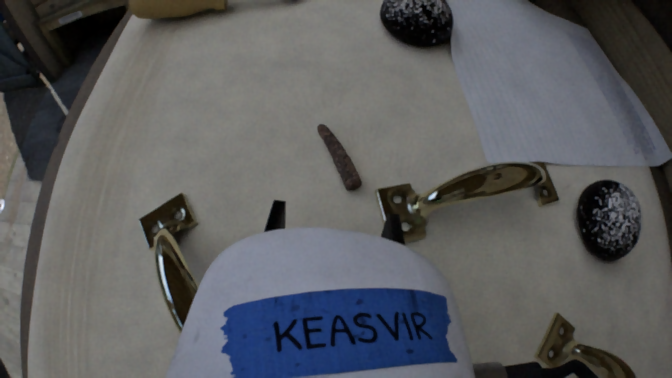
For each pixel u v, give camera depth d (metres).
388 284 0.062
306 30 0.198
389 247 0.073
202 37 0.190
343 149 0.154
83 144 0.149
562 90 0.208
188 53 0.183
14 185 0.979
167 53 0.182
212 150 0.155
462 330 0.066
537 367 0.066
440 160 0.166
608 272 0.149
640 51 0.202
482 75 0.198
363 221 0.148
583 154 0.183
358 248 0.069
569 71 0.222
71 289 0.117
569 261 0.149
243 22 0.198
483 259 0.146
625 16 0.208
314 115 0.169
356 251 0.068
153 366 0.111
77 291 0.117
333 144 0.154
